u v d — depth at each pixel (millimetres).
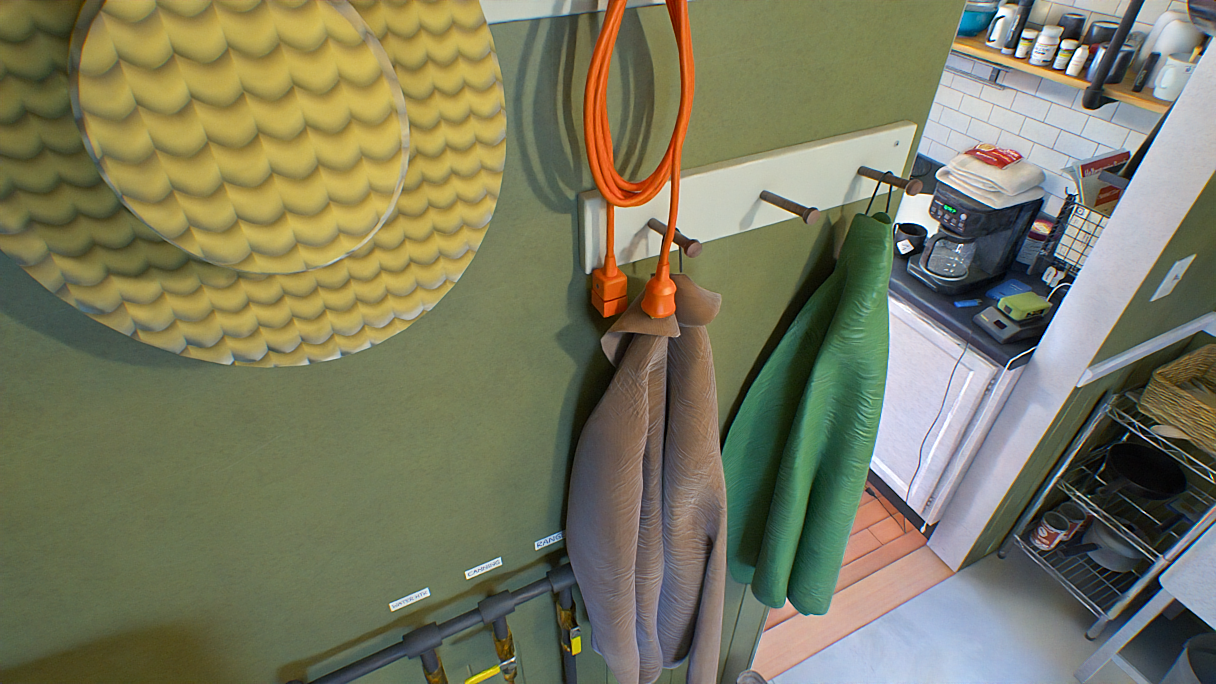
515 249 668
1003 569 2294
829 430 983
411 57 469
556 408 838
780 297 918
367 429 717
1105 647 1893
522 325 732
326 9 351
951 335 1948
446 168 513
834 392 940
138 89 322
